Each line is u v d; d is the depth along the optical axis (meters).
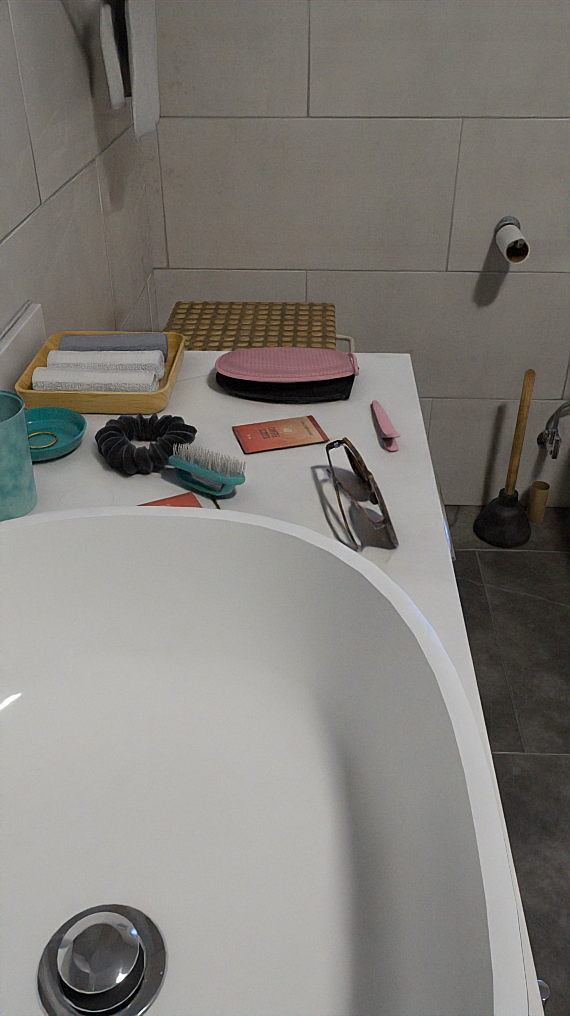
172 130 1.641
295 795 0.475
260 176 1.682
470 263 1.763
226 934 0.412
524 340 1.855
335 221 1.726
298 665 0.519
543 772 1.429
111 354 0.953
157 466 0.819
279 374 0.912
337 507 0.757
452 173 1.663
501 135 1.619
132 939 0.395
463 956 0.321
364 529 0.728
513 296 1.800
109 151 1.406
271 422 0.887
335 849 0.446
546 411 1.952
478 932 0.306
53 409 0.879
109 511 0.514
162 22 1.536
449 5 1.501
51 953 0.404
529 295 1.797
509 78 1.563
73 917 0.418
